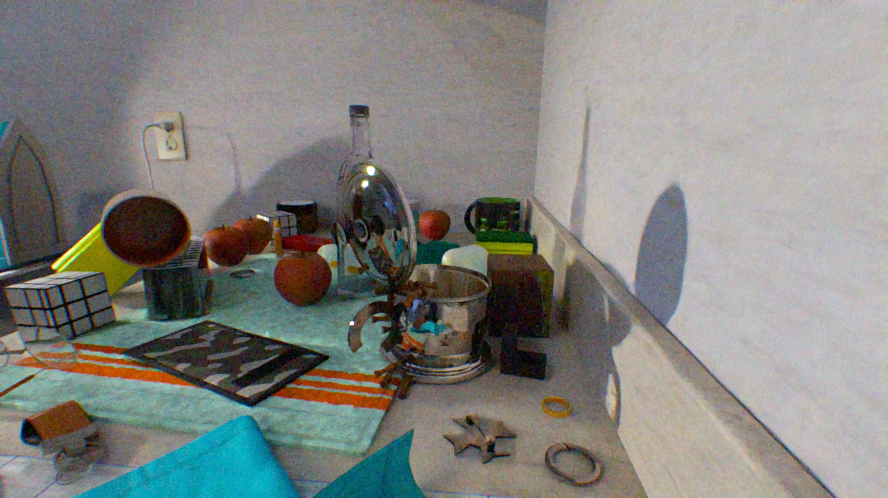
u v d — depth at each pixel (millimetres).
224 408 322
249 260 718
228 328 449
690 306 244
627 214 353
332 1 902
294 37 927
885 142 130
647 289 306
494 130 937
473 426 308
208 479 250
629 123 357
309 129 975
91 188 1063
